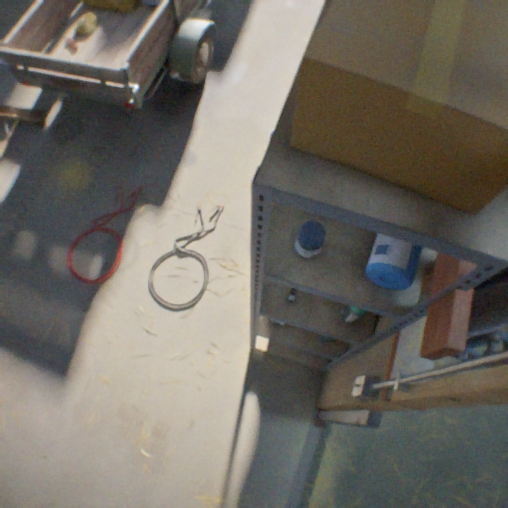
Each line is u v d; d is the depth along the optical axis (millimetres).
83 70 2311
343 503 2028
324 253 1077
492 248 625
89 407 2200
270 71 3119
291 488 2057
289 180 666
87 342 2337
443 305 801
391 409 1237
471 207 632
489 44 525
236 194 2703
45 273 2491
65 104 3000
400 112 522
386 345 1229
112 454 2109
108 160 2801
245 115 2948
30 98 3032
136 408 2205
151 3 2856
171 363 2302
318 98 561
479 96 486
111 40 2719
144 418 2186
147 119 2934
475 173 561
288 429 2175
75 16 2836
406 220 641
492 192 579
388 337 1236
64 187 2721
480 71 504
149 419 2185
